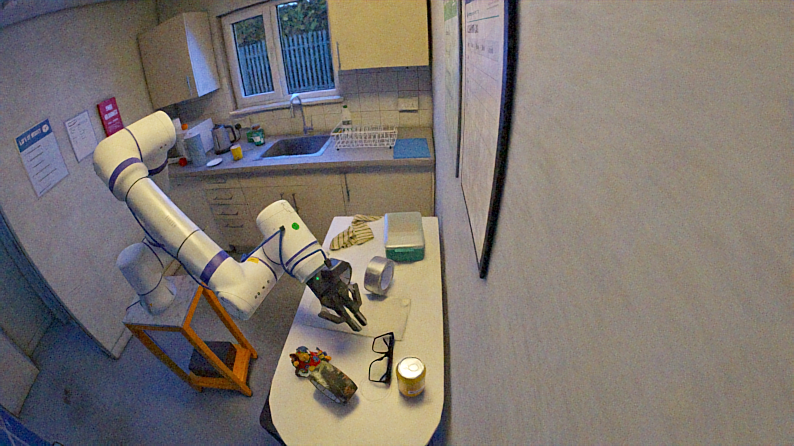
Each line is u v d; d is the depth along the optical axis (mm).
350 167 1806
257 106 2212
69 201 1138
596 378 89
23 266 1093
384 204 1943
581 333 109
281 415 557
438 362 675
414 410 572
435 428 531
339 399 539
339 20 1517
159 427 1070
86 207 1295
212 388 1376
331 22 1525
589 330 103
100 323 1318
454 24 480
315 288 650
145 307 942
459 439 405
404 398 599
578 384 102
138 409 1125
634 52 67
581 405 95
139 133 608
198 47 1704
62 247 1067
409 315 806
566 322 126
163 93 1806
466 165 446
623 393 69
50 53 747
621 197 87
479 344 342
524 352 181
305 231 673
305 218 2072
